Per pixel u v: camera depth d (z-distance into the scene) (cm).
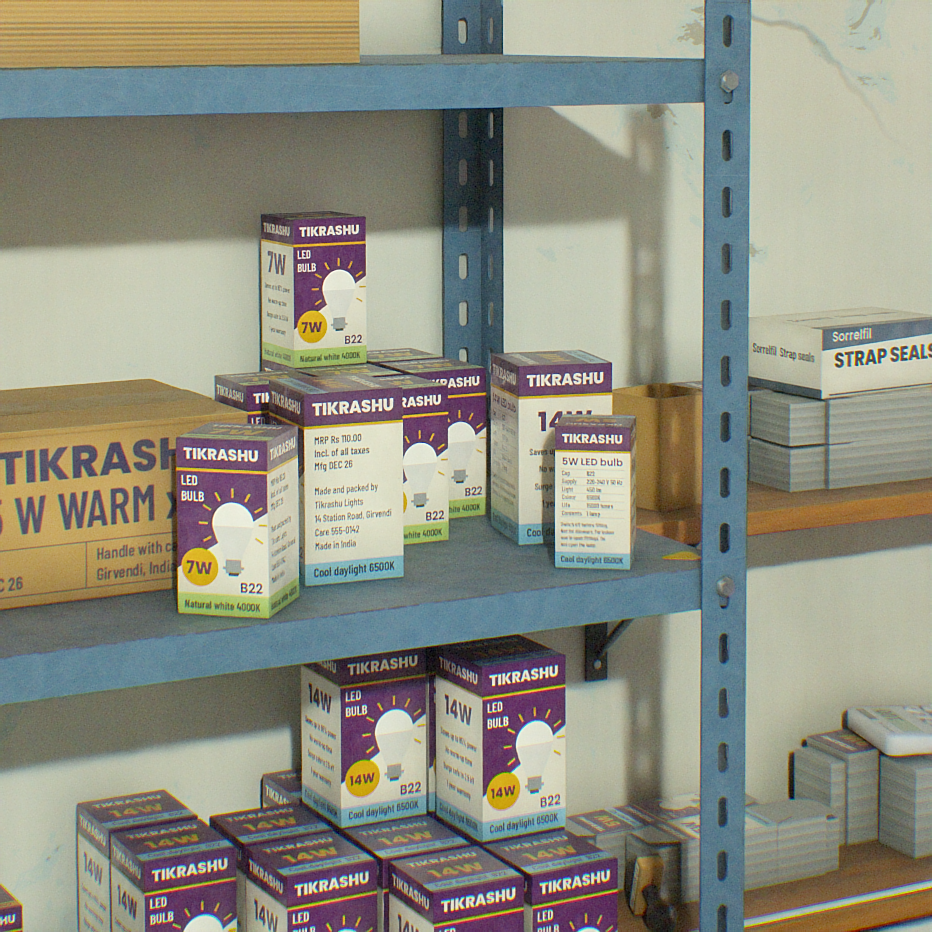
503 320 204.7
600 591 168.7
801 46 222.7
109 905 185.7
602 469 171.4
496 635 165.1
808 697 228.8
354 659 184.7
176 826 185.9
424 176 205.6
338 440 167.1
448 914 172.2
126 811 189.5
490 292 206.1
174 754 198.9
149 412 167.7
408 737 187.4
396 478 169.1
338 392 166.8
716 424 171.8
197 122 195.6
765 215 222.2
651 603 170.8
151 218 194.4
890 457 209.1
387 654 186.0
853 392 207.9
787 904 206.0
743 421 172.8
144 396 174.7
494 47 203.6
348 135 201.9
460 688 184.0
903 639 233.6
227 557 158.4
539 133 210.5
